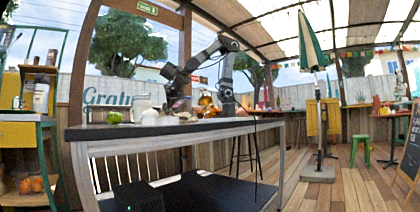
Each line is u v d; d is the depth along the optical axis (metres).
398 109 1.224
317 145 3.383
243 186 1.205
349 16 2.000
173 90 0.696
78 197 0.886
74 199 0.850
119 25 6.175
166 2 2.205
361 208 0.716
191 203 0.950
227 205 0.912
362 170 1.359
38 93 0.575
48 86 0.662
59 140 0.848
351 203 0.840
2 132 0.221
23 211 0.366
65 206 0.720
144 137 0.323
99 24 5.545
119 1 1.287
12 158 0.441
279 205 1.076
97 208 0.214
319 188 1.317
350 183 1.172
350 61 8.294
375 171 1.185
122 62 7.963
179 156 1.918
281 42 3.632
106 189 1.174
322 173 1.506
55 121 0.775
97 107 1.189
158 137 0.350
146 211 0.707
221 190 1.157
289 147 3.360
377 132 2.428
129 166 1.412
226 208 0.874
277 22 2.783
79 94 1.013
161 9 1.753
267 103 3.878
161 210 0.780
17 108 0.396
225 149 2.546
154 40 7.432
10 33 0.343
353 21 2.110
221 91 0.707
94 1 1.021
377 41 2.447
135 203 0.670
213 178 1.439
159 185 1.246
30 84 0.604
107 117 0.671
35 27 0.555
